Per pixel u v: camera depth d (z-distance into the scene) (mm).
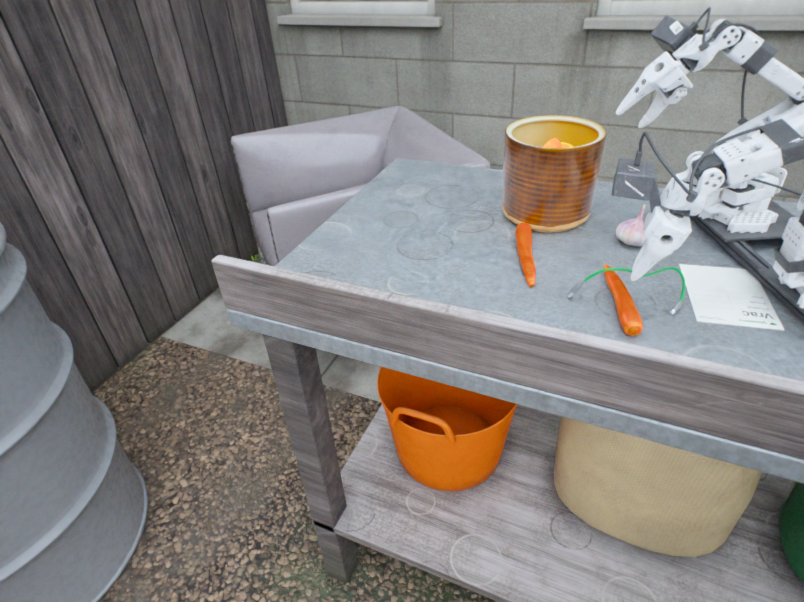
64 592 1238
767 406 535
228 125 2287
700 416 574
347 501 1224
